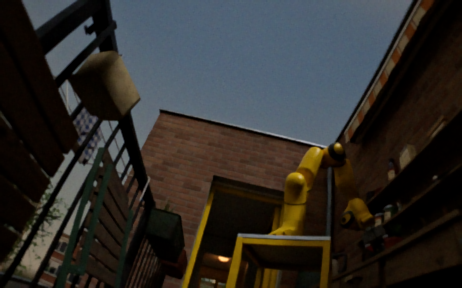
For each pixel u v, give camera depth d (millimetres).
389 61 1962
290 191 1311
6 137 321
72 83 598
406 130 1853
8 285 3652
